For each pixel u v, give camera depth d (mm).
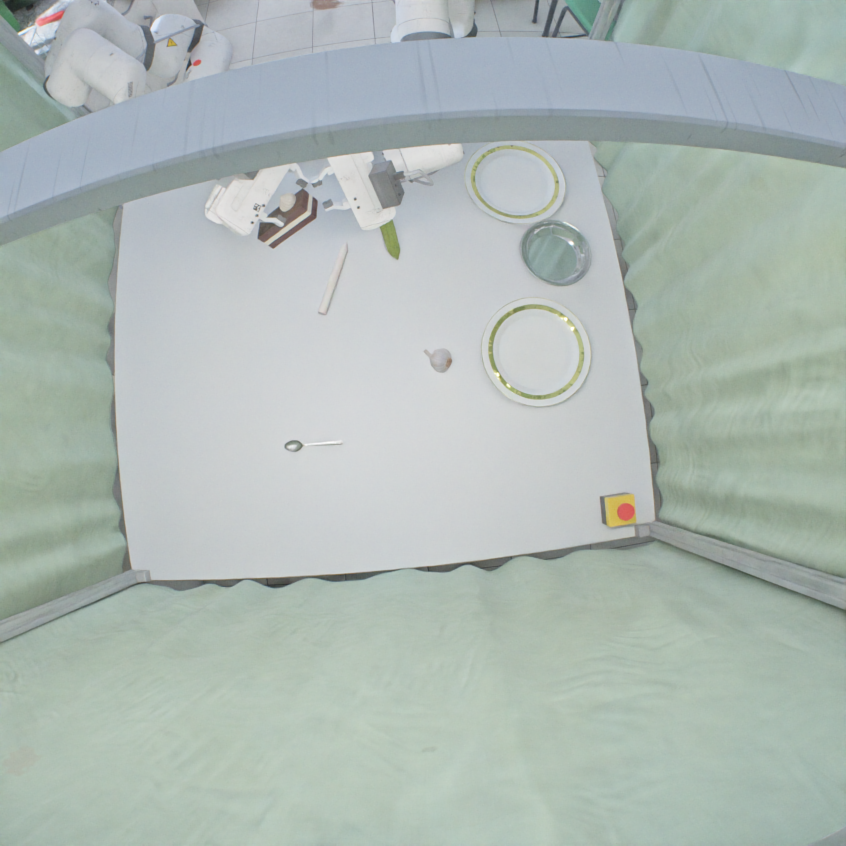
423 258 1084
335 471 1050
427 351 1056
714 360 774
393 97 117
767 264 571
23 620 618
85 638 666
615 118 119
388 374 1065
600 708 403
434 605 804
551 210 1071
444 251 1085
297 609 833
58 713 392
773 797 221
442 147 702
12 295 721
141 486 1046
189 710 445
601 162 1092
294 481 1048
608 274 1083
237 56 1913
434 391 1063
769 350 613
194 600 910
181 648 635
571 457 1054
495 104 117
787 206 516
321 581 1022
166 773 330
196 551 1036
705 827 214
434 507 1046
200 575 1032
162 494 1045
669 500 1011
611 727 366
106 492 1015
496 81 117
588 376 1066
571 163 1104
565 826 246
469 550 1039
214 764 356
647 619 587
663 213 847
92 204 125
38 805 241
